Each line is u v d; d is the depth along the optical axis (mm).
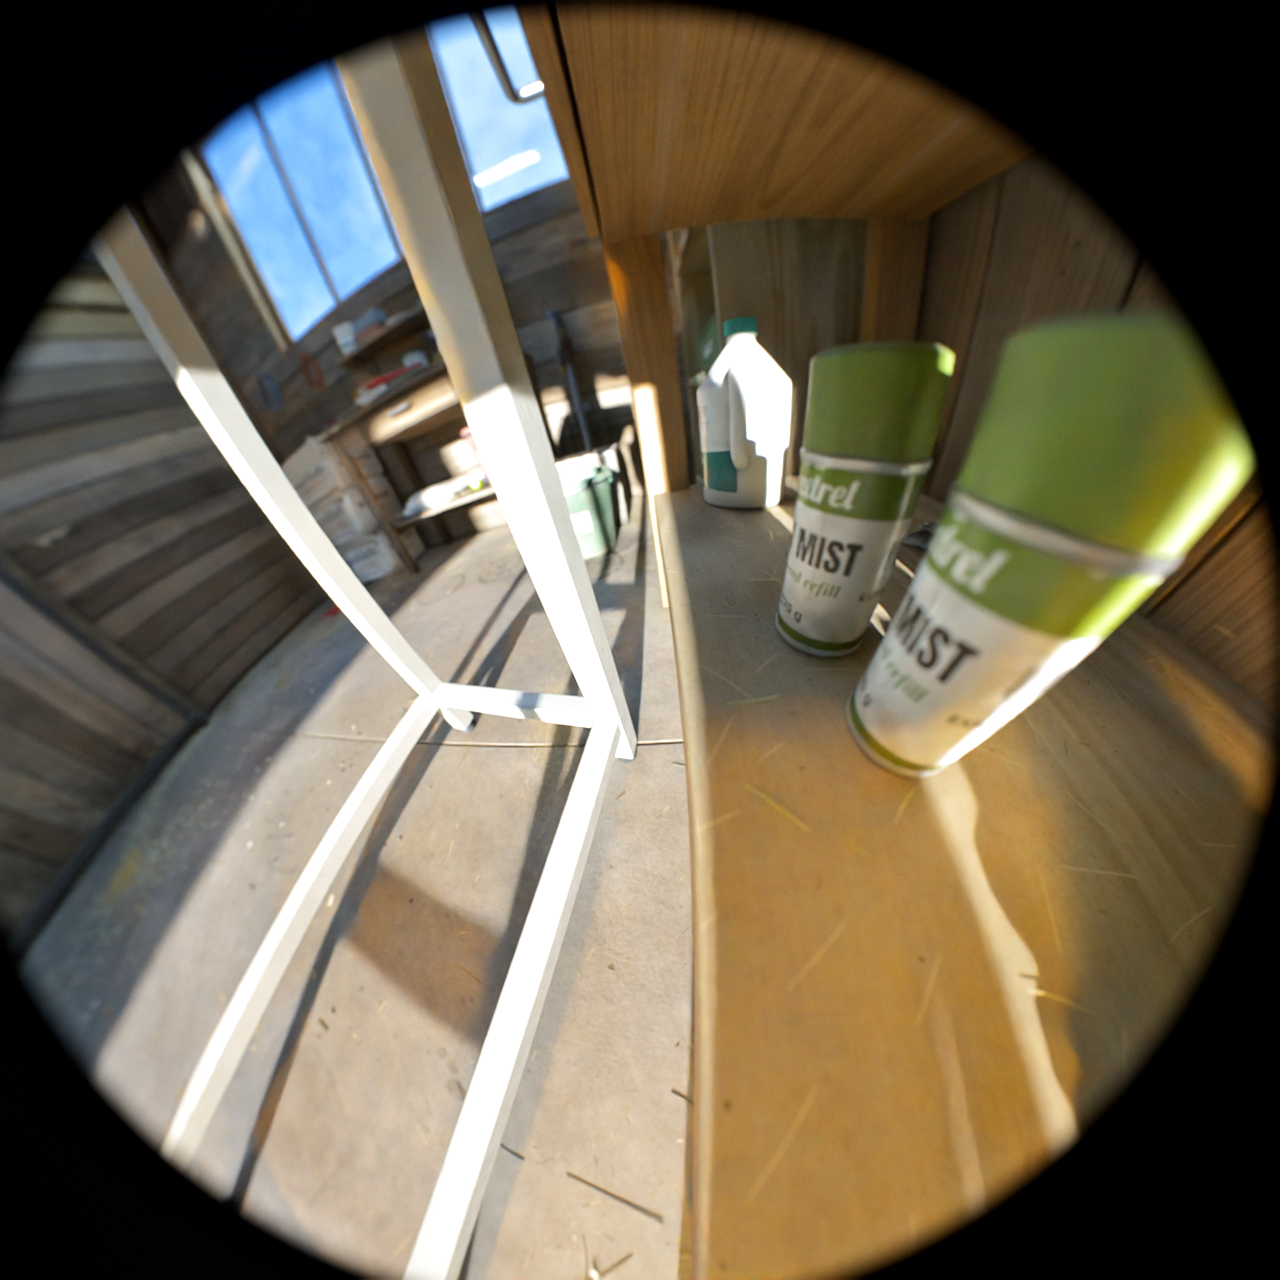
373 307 831
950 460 293
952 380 240
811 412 103
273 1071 154
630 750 421
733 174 131
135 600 697
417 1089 167
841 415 90
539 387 1182
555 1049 202
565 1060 193
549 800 437
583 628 255
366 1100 151
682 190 155
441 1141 130
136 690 669
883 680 107
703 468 398
